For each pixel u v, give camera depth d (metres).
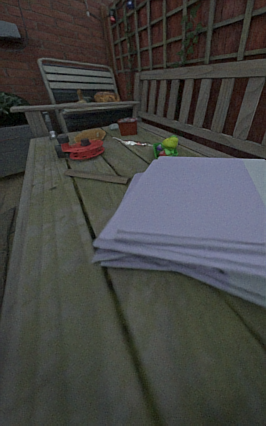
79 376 0.114
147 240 0.152
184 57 0.640
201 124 0.568
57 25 1.000
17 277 0.170
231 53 0.504
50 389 0.108
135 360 0.255
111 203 0.280
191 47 0.582
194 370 0.118
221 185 0.227
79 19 1.074
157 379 0.114
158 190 0.218
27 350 0.124
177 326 0.139
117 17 1.029
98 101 0.953
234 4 0.470
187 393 0.108
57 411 0.101
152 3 0.738
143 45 0.886
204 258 0.138
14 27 0.810
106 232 0.162
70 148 0.416
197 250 0.145
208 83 0.528
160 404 0.105
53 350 0.124
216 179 0.241
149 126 0.841
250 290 0.157
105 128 0.769
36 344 0.127
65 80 1.000
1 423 0.097
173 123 0.680
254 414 0.103
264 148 0.405
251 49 0.469
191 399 0.107
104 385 0.111
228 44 0.518
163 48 0.735
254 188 0.220
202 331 0.136
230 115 0.583
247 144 0.438
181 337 0.133
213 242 0.148
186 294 0.160
